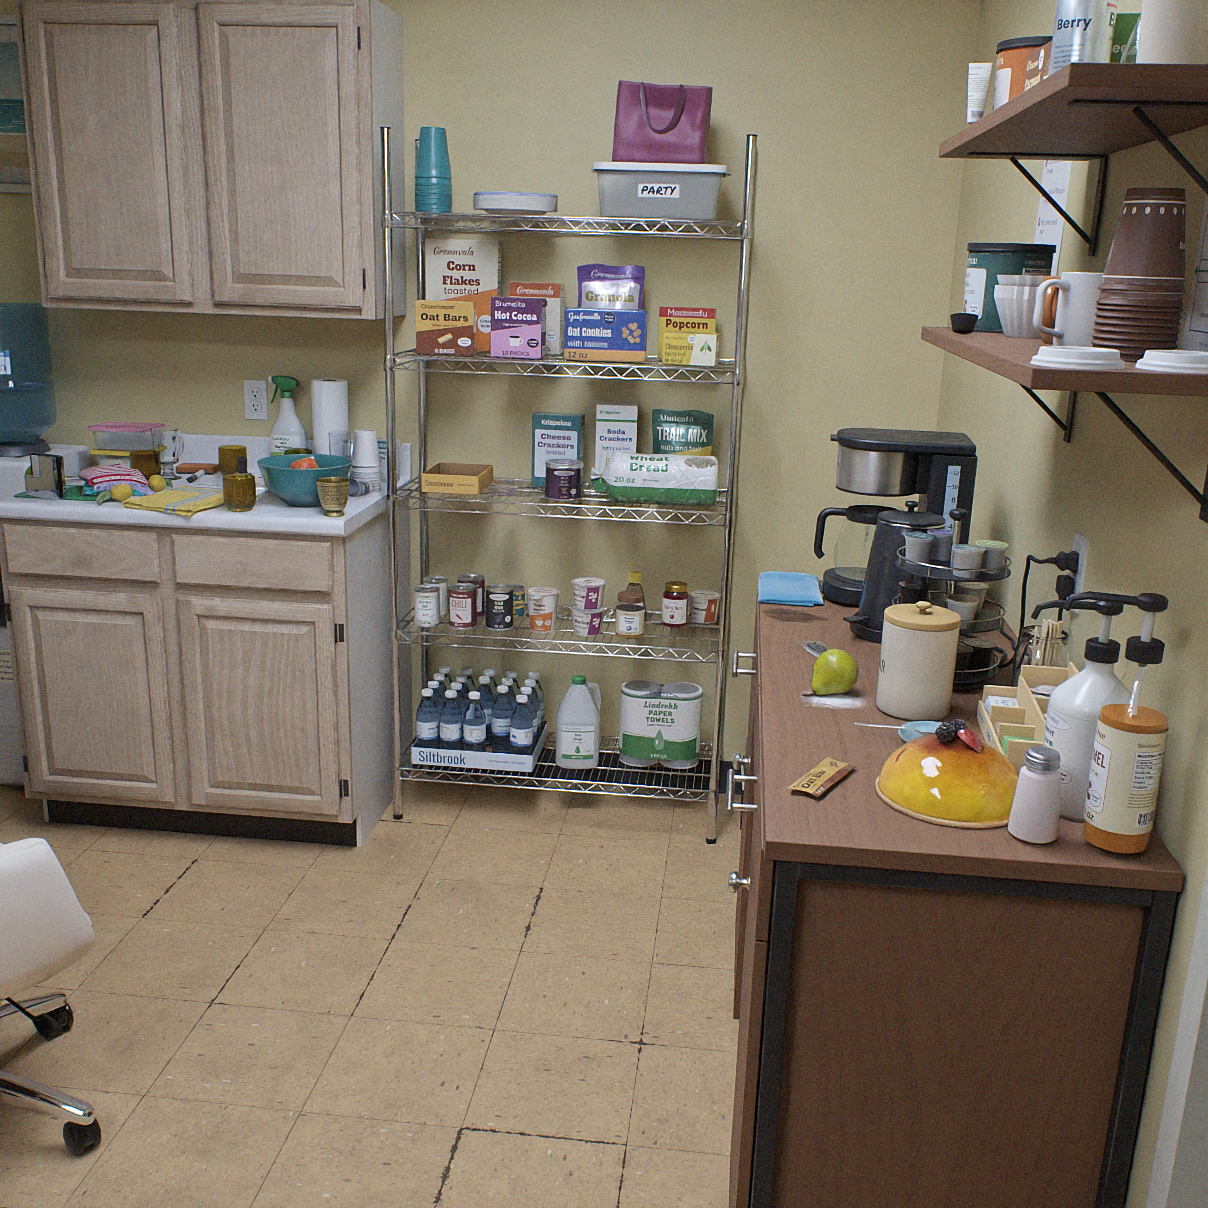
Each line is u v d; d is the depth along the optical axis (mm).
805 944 1504
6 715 3536
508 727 3507
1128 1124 1492
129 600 3101
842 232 3277
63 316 3575
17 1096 2143
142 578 3085
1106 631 1486
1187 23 1225
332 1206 2078
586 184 3316
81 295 3219
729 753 3711
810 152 3232
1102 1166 1533
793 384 3397
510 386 3486
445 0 3231
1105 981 1473
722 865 3292
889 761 1569
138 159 3109
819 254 3298
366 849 3318
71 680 3183
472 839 3394
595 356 3157
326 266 3129
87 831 3371
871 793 1575
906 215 3248
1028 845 1446
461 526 3613
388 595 3447
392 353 3145
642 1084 2409
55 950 1997
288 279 3155
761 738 1801
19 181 3478
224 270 3160
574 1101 2355
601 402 3374
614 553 3583
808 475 3460
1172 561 1506
